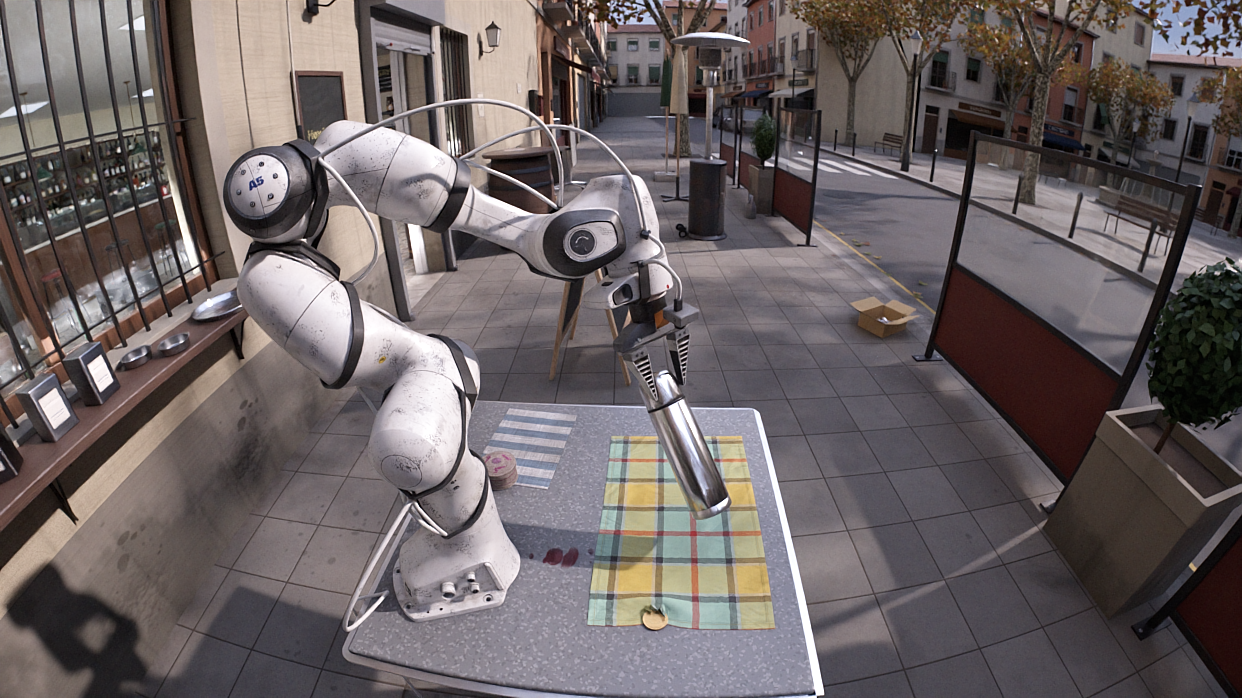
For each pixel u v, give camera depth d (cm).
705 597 69.8
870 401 239.9
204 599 123.8
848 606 136.0
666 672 58.5
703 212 492.2
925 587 137.5
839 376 262.9
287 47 176.5
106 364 87.2
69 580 74.9
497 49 560.7
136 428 110.8
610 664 59.8
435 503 60.0
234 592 129.7
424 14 288.3
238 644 112.3
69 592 73.8
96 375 83.2
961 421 219.1
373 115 265.4
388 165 50.2
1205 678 72.8
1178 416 94.4
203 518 137.3
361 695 107.0
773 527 82.2
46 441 68.5
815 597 140.8
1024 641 110.1
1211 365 80.5
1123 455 112.4
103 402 84.9
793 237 521.7
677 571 74.6
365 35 240.0
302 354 48.9
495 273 420.7
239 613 122.7
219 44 132.7
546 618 66.6
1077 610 113.7
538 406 117.2
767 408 238.2
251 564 142.3
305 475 189.6
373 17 238.2
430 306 358.8
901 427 218.7
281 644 116.3
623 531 82.7
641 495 90.7
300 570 144.1
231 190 39.0
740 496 89.5
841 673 115.2
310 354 48.9
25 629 56.7
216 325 127.3
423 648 60.1
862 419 226.4
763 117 584.0
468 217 65.2
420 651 59.6
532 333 314.9
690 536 81.3
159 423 121.5
